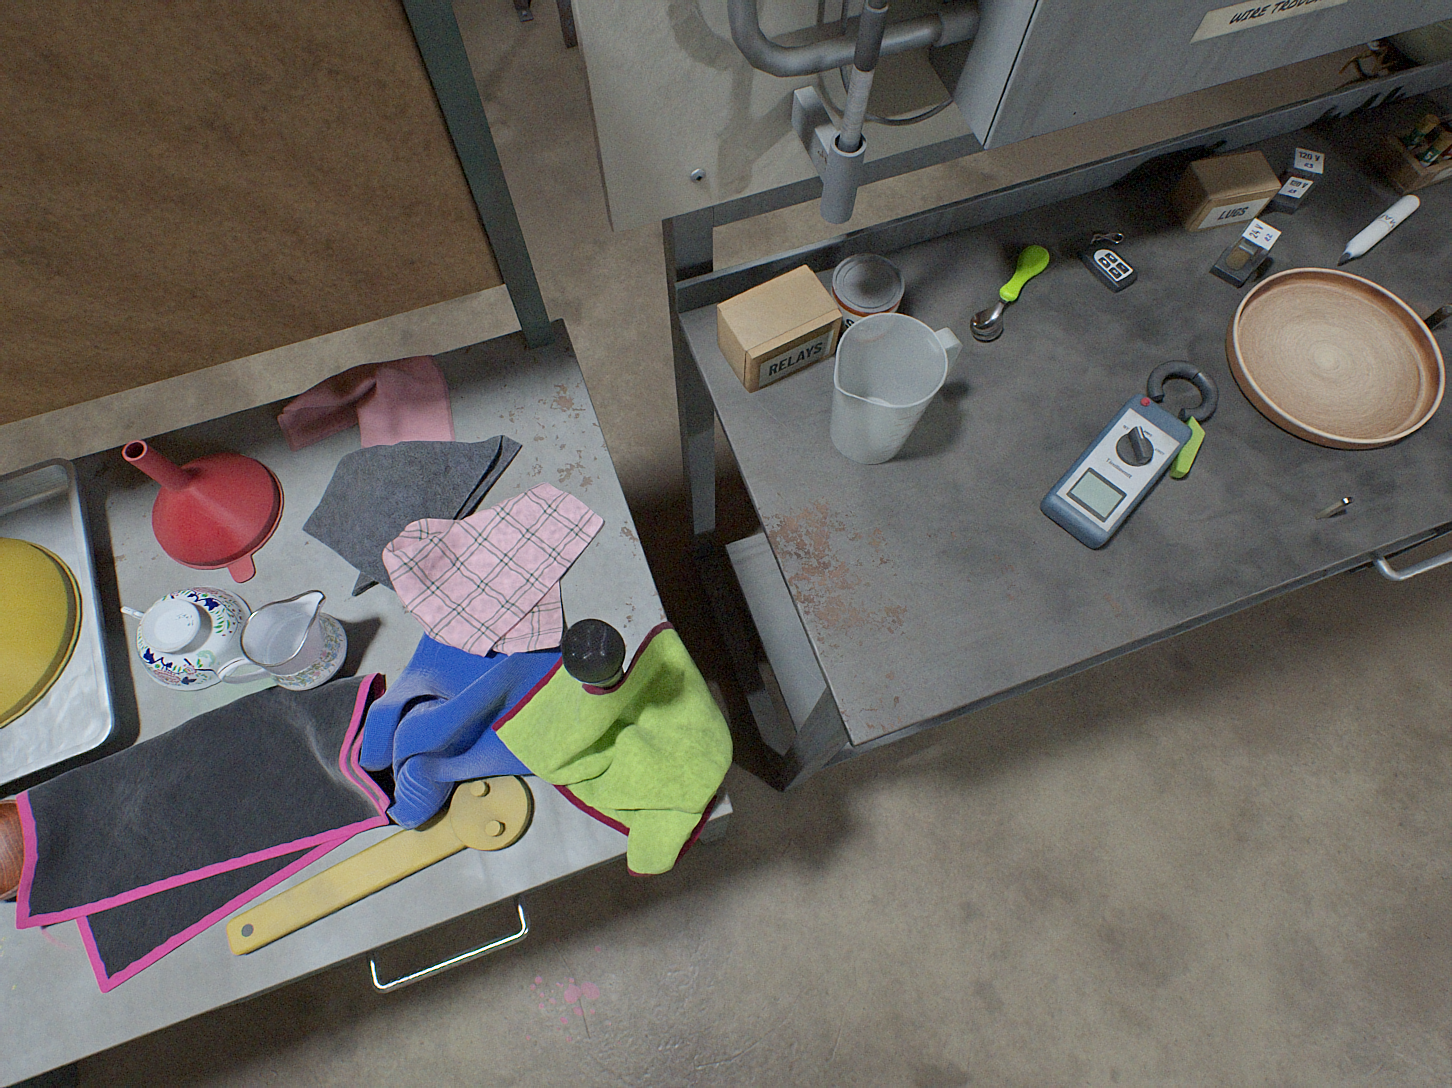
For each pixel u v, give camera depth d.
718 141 0.671
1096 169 0.865
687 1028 1.353
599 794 0.690
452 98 0.601
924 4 0.623
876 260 0.805
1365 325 0.828
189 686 0.746
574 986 1.374
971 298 0.846
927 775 1.503
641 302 1.885
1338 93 0.899
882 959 1.392
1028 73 0.576
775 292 0.773
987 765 1.511
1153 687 1.565
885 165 0.793
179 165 0.584
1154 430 0.758
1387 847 1.462
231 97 0.555
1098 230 0.879
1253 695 1.560
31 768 0.693
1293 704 1.555
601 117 0.612
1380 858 1.455
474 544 0.789
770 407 0.797
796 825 1.470
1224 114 2.108
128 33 0.501
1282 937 1.407
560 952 1.393
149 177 0.584
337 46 0.549
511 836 0.694
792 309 0.766
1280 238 0.876
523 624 0.769
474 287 0.789
